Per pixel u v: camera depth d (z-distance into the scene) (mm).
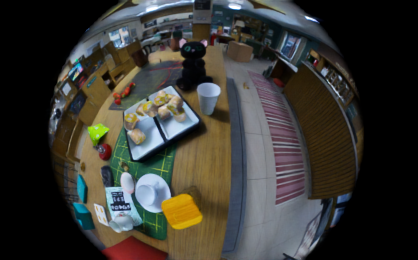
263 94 1670
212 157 302
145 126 310
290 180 917
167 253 123
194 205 105
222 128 353
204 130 345
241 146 1130
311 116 972
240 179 950
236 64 2291
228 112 390
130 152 239
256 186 916
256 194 871
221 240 172
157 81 479
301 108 1217
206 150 312
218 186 262
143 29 2754
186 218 95
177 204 104
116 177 232
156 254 98
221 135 339
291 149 1138
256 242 539
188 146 315
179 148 309
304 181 882
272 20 1711
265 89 1778
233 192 884
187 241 166
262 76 2100
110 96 439
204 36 1476
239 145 1135
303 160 1056
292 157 1077
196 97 421
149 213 199
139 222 170
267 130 1270
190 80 415
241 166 1018
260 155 1091
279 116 1427
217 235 183
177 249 143
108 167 232
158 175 261
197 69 376
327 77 873
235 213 771
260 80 1955
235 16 2288
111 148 282
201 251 146
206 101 297
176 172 274
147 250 99
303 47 1328
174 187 252
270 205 790
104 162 249
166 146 294
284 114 1472
